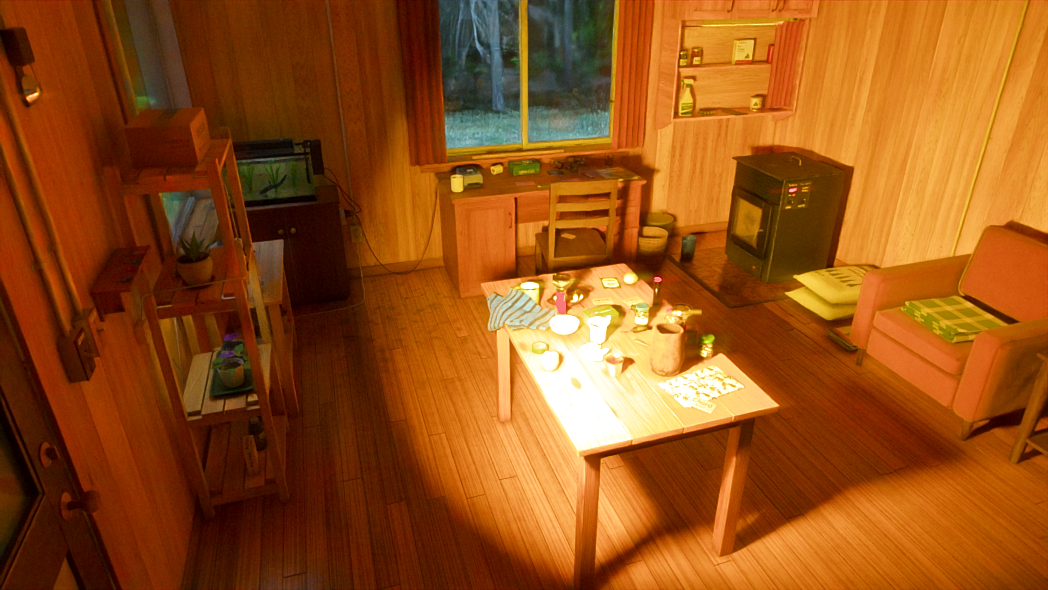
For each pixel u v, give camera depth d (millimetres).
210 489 2757
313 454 3136
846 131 4807
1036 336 3024
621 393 2330
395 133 4552
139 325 2274
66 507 1563
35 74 1759
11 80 1611
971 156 3911
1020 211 3679
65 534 1556
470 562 2580
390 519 2776
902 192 4413
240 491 2759
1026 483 2995
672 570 2554
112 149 2323
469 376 3733
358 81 4337
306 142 4312
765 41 5171
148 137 2211
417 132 4517
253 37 4039
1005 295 3452
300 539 2676
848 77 4720
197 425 2581
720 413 2231
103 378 1929
